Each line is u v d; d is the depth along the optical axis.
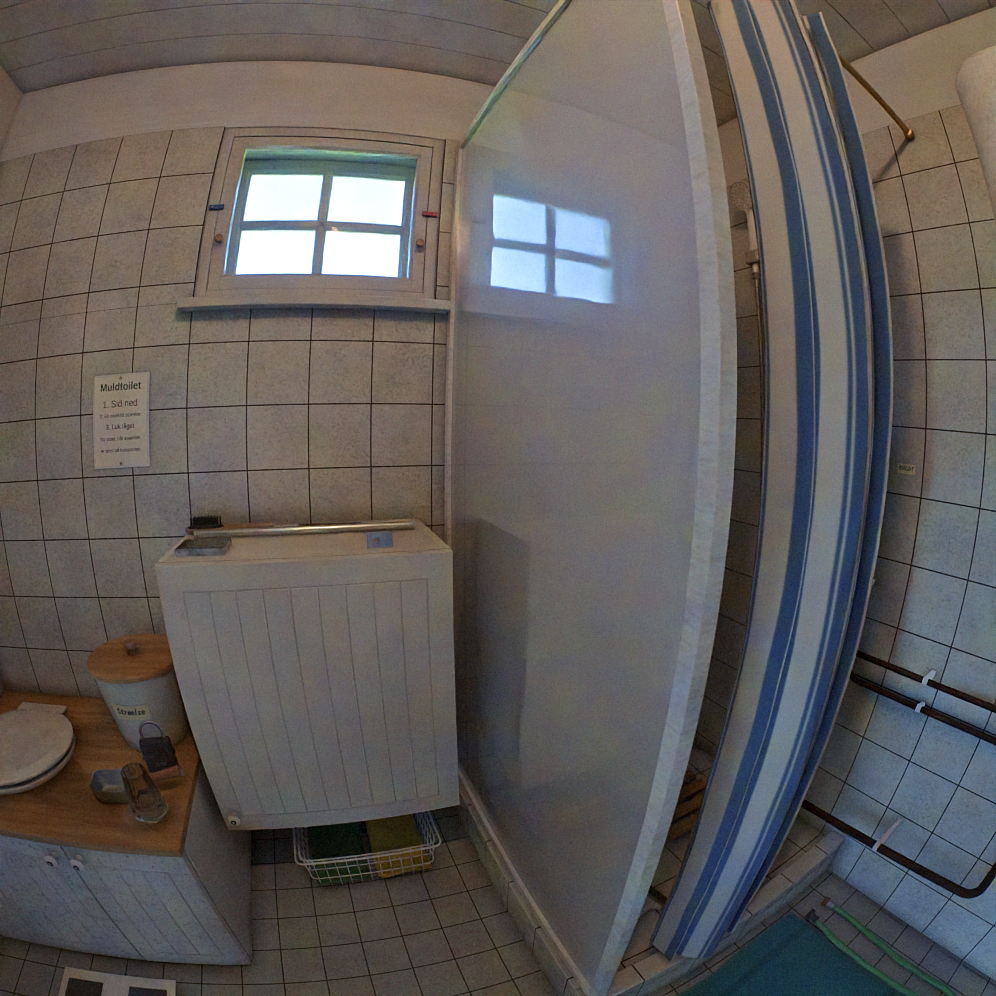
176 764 0.705
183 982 0.476
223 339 0.936
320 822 0.846
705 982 0.599
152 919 0.496
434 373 1.145
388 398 1.110
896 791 0.730
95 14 0.405
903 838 0.669
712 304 0.368
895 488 0.834
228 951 0.564
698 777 1.257
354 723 0.853
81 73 0.566
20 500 0.754
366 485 1.119
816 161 0.389
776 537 0.497
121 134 0.706
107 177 0.718
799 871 0.765
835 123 0.374
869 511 0.498
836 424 0.431
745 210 1.065
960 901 0.457
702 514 0.399
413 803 0.927
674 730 0.425
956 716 0.633
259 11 0.620
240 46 0.726
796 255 0.437
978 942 0.360
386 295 1.081
